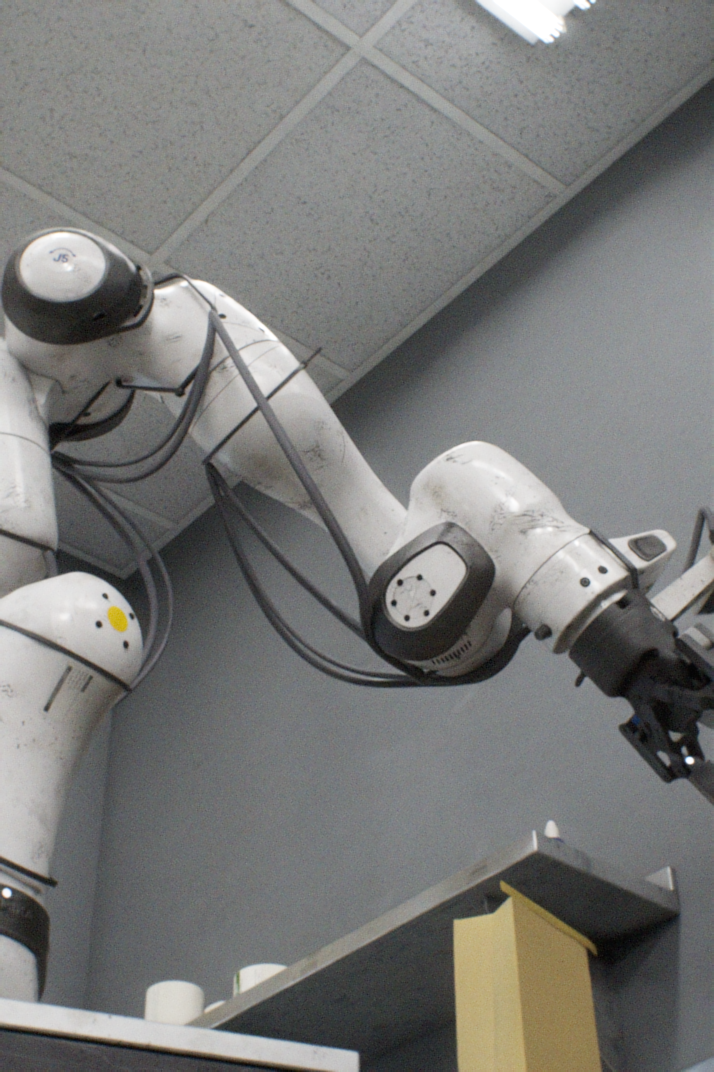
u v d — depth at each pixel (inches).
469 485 51.03
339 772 112.50
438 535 50.63
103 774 139.29
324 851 110.07
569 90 112.52
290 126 114.41
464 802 100.70
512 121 114.50
